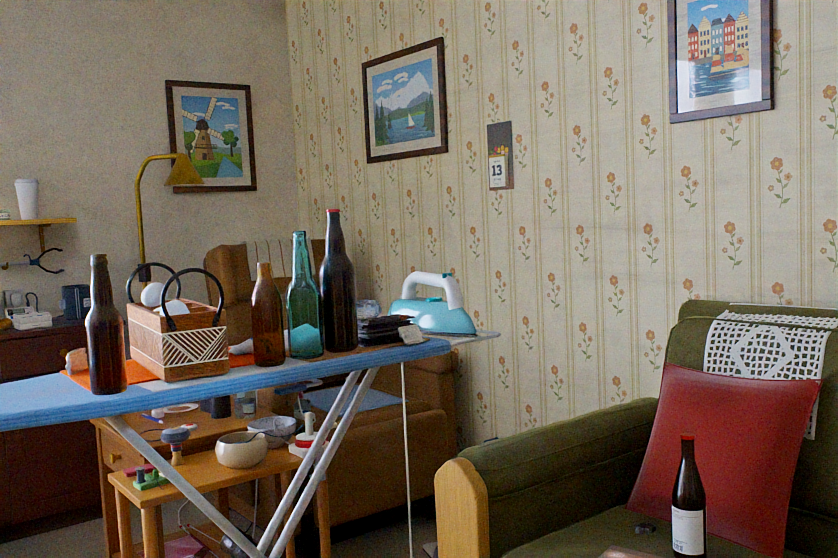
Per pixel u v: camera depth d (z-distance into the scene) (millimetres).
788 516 1758
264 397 2521
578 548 1677
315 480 1654
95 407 1255
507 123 2738
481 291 2933
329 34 3634
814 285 1927
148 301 1511
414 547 2731
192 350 1376
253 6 3842
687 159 2181
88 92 3396
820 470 1685
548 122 2586
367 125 3415
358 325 1658
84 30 3376
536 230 2675
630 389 2412
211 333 1391
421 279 1908
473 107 2877
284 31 3948
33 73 3262
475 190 2909
